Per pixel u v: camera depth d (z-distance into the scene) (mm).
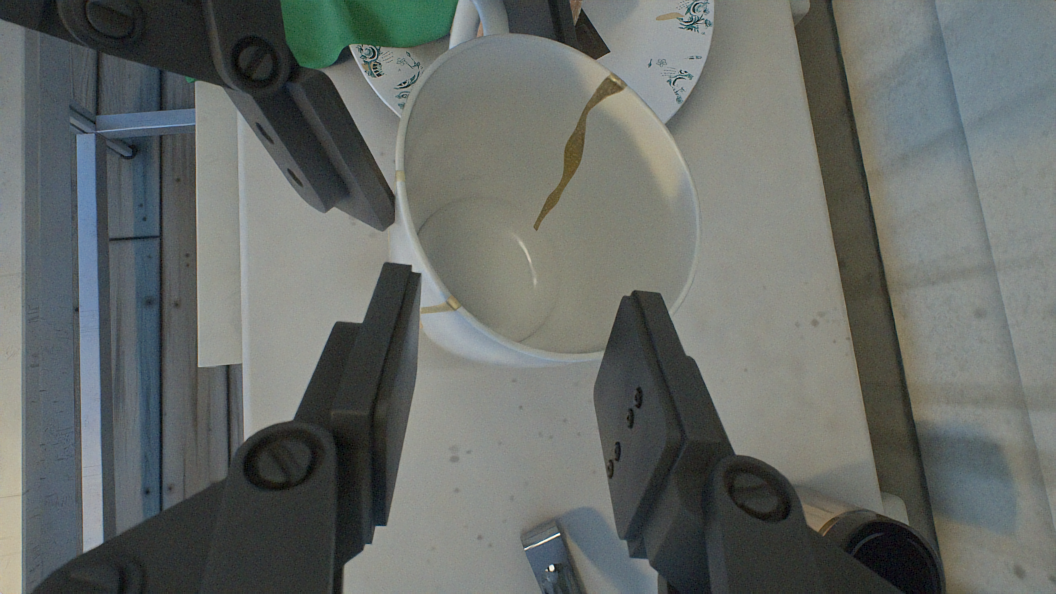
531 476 393
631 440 94
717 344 422
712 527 70
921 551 315
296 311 395
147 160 1239
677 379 86
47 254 436
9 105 426
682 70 427
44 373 419
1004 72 368
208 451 1157
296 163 117
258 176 408
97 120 1104
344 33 397
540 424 400
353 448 75
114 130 1106
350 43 397
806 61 575
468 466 390
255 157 410
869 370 522
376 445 76
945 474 441
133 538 61
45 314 427
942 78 421
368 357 79
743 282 432
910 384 468
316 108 108
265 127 114
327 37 420
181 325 1191
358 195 126
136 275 1198
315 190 122
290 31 425
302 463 66
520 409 400
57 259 446
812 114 572
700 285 428
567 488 394
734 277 432
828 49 544
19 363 398
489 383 401
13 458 388
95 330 1042
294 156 116
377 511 85
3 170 418
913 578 312
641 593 388
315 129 115
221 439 1164
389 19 406
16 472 387
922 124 440
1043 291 354
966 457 423
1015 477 389
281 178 409
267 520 59
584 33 437
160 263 1207
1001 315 390
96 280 1056
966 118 396
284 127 112
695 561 77
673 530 78
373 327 85
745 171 447
